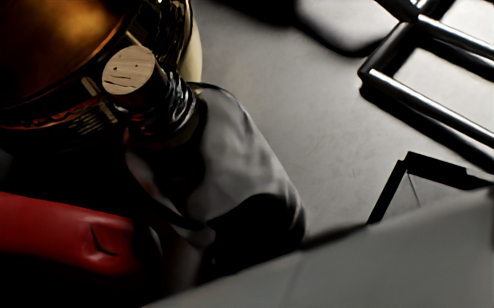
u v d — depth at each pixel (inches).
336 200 11.44
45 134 11.26
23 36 13.77
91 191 13.03
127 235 8.77
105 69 8.56
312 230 11.34
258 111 12.67
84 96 11.01
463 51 11.92
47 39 14.04
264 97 12.76
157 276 11.84
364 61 12.44
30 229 9.18
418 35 12.33
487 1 12.20
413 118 11.66
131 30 11.06
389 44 12.06
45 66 14.10
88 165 11.87
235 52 13.42
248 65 13.19
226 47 13.54
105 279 8.68
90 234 8.97
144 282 8.75
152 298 11.69
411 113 11.71
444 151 11.24
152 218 12.37
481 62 11.73
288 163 12.01
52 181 13.41
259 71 13.05
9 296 12.57
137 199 12.64
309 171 11.82
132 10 10.38
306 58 12.85
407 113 11.73
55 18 13.96
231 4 13.98
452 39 11.77
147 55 8.43
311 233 11.32
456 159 11.12
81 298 12.10
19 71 13.79
